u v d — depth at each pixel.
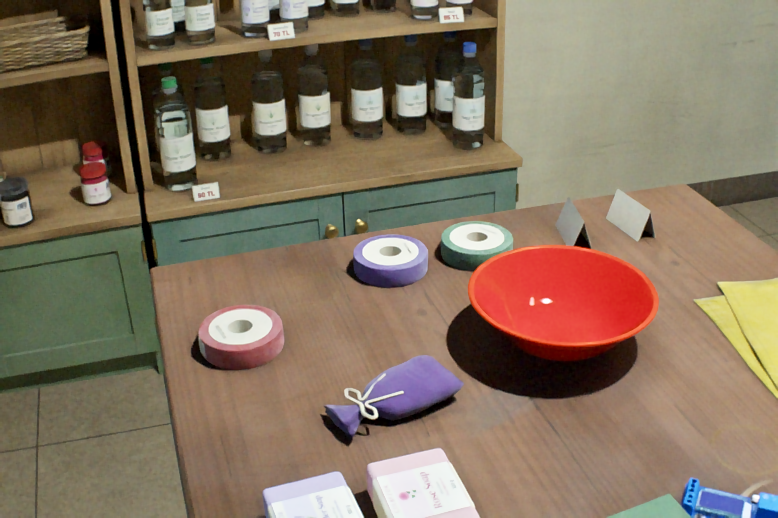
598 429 0.651
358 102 2.274
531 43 2.499
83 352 2.100
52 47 1.939
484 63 2.272
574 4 2.480
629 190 2.856
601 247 0.899
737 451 0.621
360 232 2.144
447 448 0.638
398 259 0.844
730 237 0.915
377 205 2.159
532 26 2.474
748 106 2.848
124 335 2.118
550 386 0.700
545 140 2.668
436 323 0.783
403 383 0.667
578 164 2.746
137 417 2.067
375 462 0.589
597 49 2.573
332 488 0.565
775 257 0.875
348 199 2.127
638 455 0.624
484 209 2.268
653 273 0.851
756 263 0.865
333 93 2.376
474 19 2.137
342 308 0.807
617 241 0.910
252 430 0.659
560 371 0.717
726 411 0.662
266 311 0.769
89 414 2.074
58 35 1.872
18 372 2.069
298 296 0.827
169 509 1.798
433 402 0.667
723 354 0.729
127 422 2.050
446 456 0.631
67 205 2.019
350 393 0.698
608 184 2.819
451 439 0.647
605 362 0.726
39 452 1.947
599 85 2.634
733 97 2.811
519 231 0.933
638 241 0.909
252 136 2.364
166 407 2.101
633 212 0.919
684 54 2.673
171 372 0.724
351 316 0.795
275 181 2.104
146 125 2.257
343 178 2.110
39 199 2.054
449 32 2.268
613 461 0.619
